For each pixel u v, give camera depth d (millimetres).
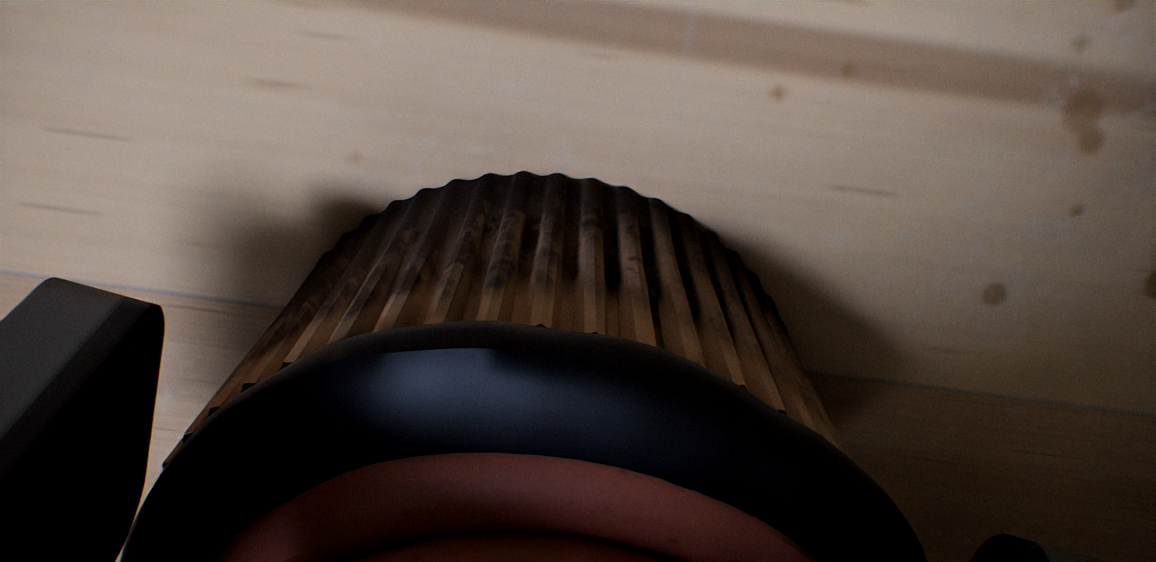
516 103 96
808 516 71
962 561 127
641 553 69
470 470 68
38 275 109
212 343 113
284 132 99
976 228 101
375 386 69
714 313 84
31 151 101
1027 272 104
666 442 68
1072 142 96
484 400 68
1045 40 91
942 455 117
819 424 83
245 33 94
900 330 108
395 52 94
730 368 77
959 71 93
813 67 93
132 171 102
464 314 78
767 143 97
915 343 109
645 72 94
